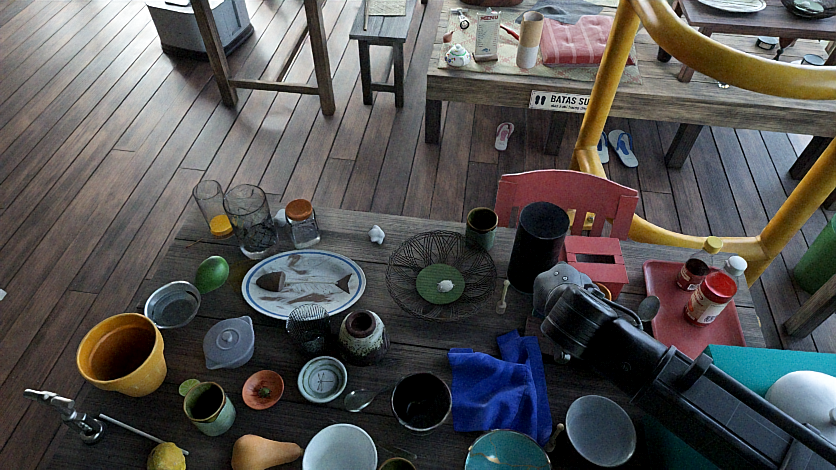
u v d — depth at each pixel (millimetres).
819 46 2459
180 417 1002
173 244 1272
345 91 2909
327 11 3479
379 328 1051
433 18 3425
